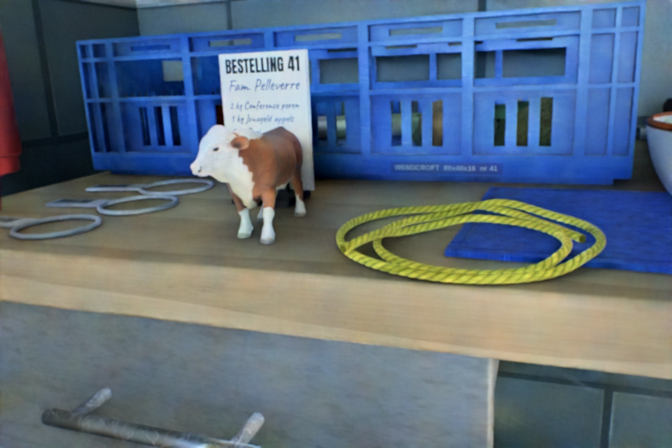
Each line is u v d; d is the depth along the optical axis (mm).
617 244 351
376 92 582
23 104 892
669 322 277
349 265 348
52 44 940
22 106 891
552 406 1045
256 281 347
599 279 309
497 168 561
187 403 422
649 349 283
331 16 1008
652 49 864
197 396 418
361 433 379
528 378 1048
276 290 344
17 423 489
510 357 307
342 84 988
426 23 559
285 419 397
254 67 508
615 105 523
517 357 306
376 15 983
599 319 287
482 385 344
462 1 934
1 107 509
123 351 431
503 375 1062
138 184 629
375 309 326
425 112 580
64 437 474
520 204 426
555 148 549
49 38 934
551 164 544
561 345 296
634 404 996
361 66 581
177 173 698
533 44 877
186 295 367
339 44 583
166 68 1137
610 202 456
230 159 370
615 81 511
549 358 300
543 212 415
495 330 306
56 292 403
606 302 285
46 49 930
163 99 664
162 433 382
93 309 396
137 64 773
